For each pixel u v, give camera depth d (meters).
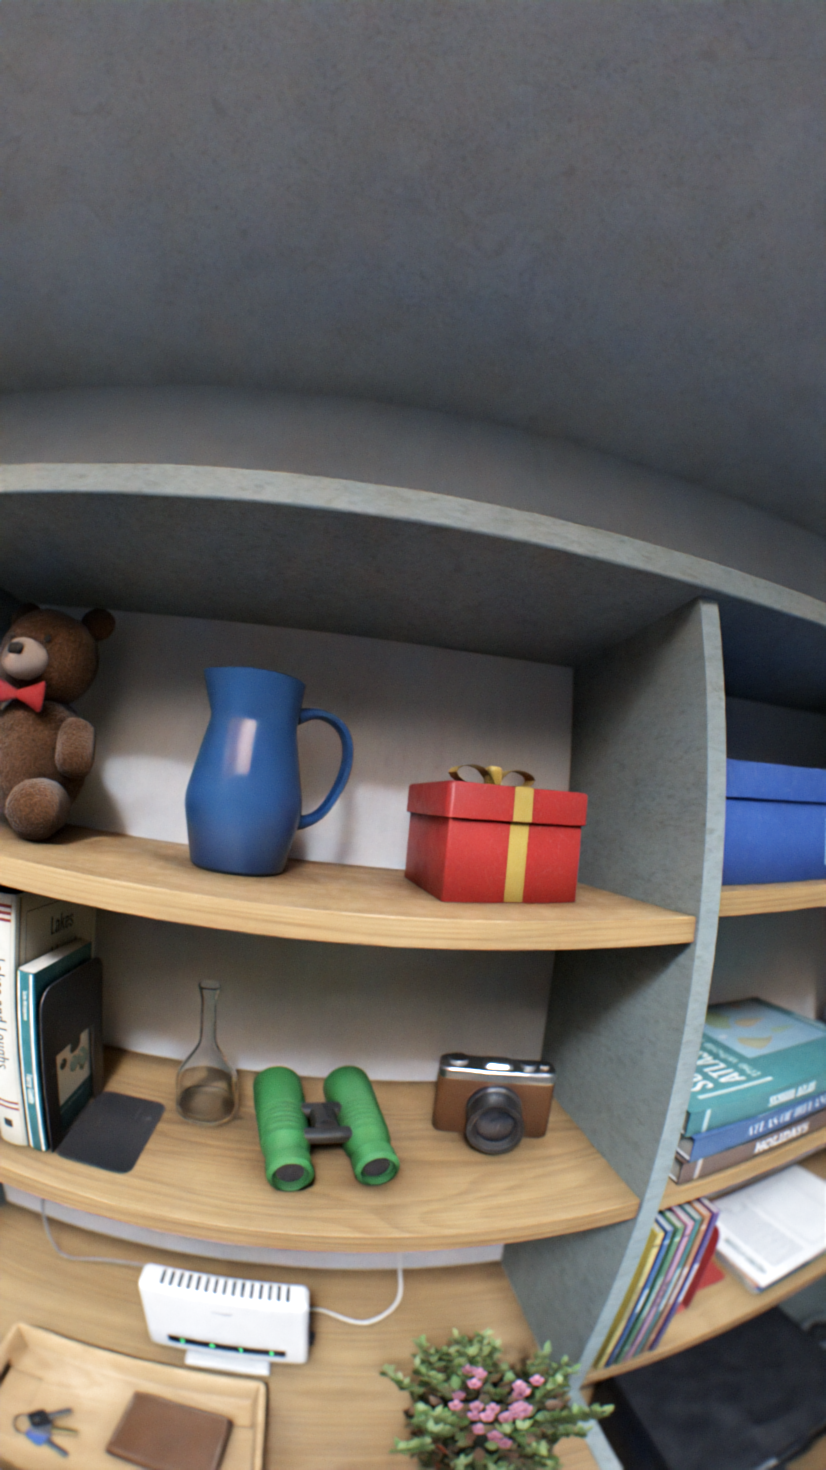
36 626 0.420
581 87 0.214
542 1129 0.421
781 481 0.695
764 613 0.407
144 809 0.552
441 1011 0.562
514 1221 0.293
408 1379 0.229
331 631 0.611
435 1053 0.552
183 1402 0.186
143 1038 0.502
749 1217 0.459
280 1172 0.318
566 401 0.644
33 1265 0.309
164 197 0.342
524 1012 0.575
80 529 0.376
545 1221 0.291
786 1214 0.436
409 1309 0.398
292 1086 0.424
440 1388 0.203
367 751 0.603
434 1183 0.346
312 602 0.523
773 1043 0.445
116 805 0.547
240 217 0.383
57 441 0.609
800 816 0.424
